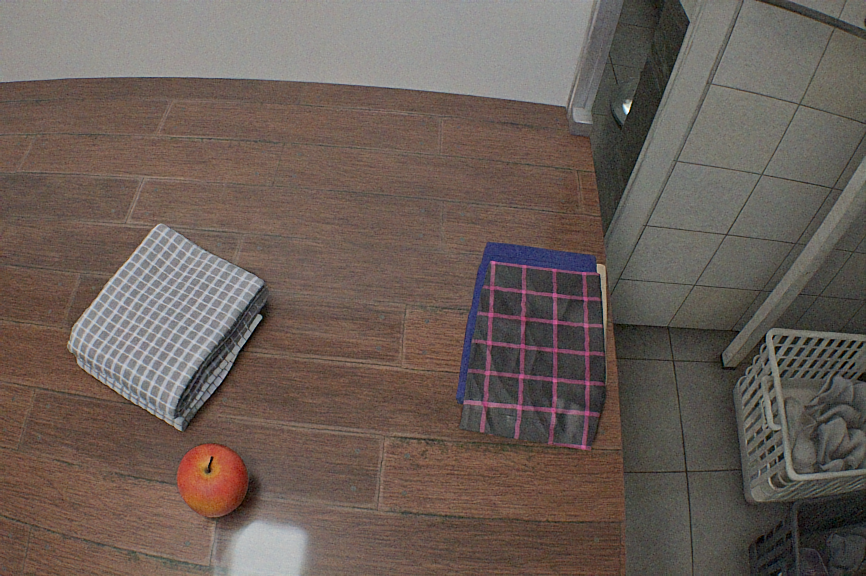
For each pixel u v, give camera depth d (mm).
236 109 909
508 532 609
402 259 780
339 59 911
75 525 578
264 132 885
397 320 734
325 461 640
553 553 598
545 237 810
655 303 1639
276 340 712
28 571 542
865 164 1042
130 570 560
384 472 638
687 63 1026
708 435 1556
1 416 633
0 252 754
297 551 588
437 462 646
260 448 643
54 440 626
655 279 1555
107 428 640
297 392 680
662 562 1372
